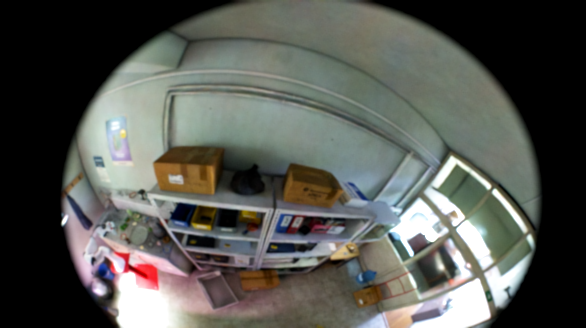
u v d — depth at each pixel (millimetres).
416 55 168
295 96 728
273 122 880
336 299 1973
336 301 1936
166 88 415
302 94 748
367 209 1253
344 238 1453
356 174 1374
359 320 1617
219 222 1118
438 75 210
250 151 1016
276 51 453
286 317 1511
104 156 440
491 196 704
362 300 1854
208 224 1064
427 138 1111
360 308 1853
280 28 220
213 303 1331
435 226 3961
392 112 889
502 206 521
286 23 172
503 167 306
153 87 345
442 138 1094
